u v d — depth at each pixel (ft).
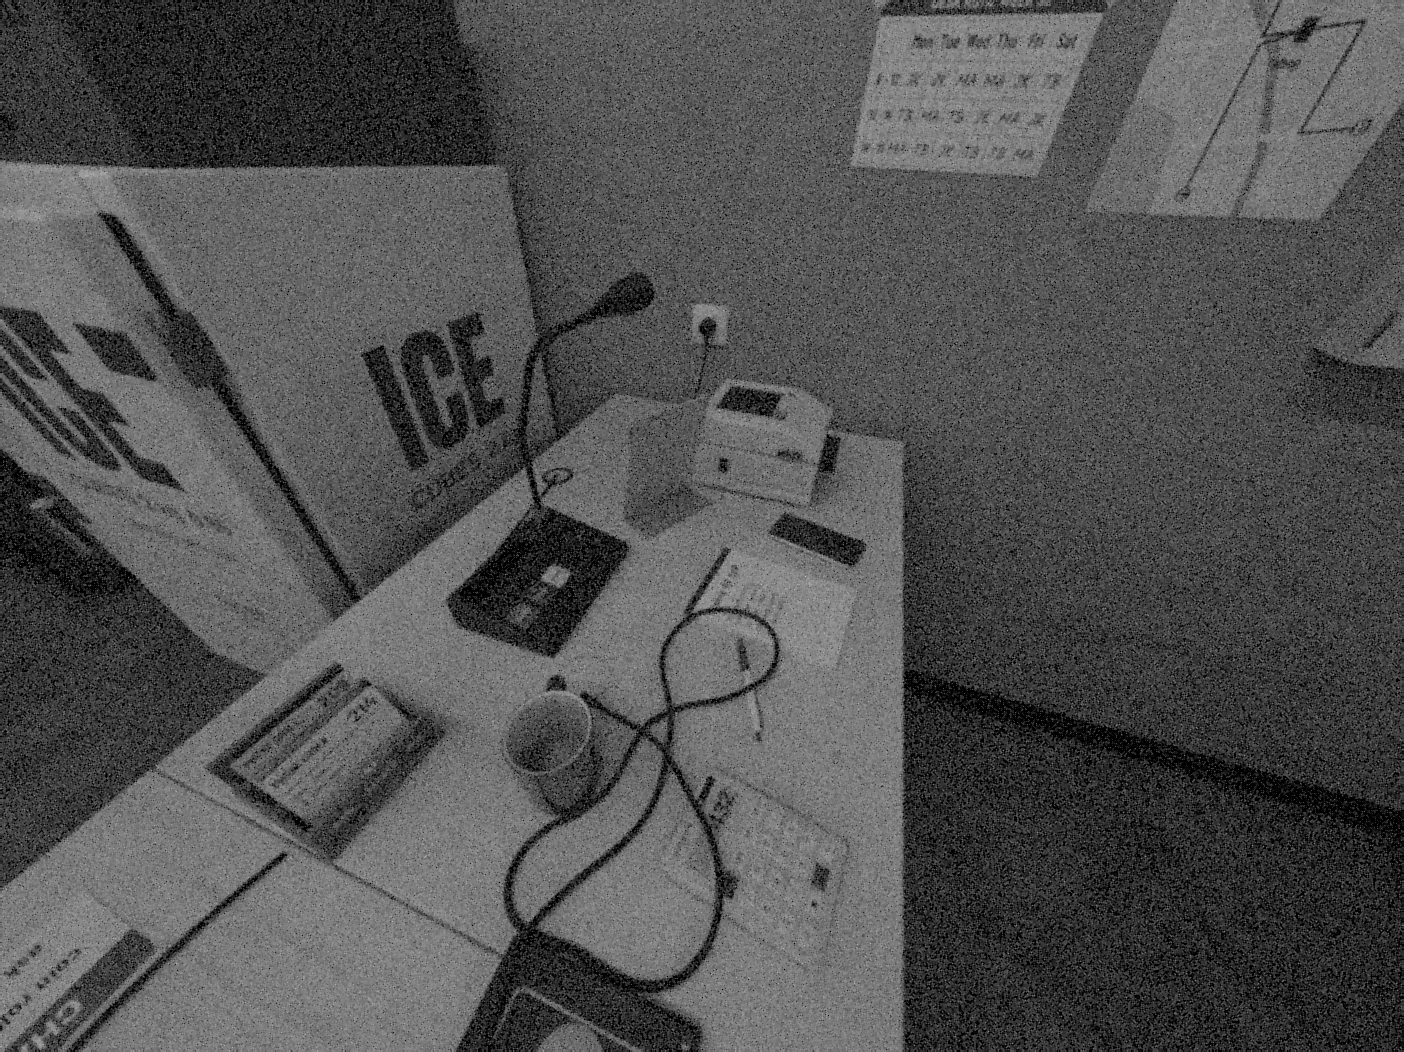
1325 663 3.470
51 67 1.610
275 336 2.154
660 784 1.515
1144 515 3.281
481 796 1.500
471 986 1.158
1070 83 2.241
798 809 1.491
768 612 2.101
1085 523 3.450
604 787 1.529
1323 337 2.451
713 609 2.078
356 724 1.486
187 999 1.129
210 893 1.290
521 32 2.840
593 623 2.063
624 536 2.538
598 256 3.484
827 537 2.525
